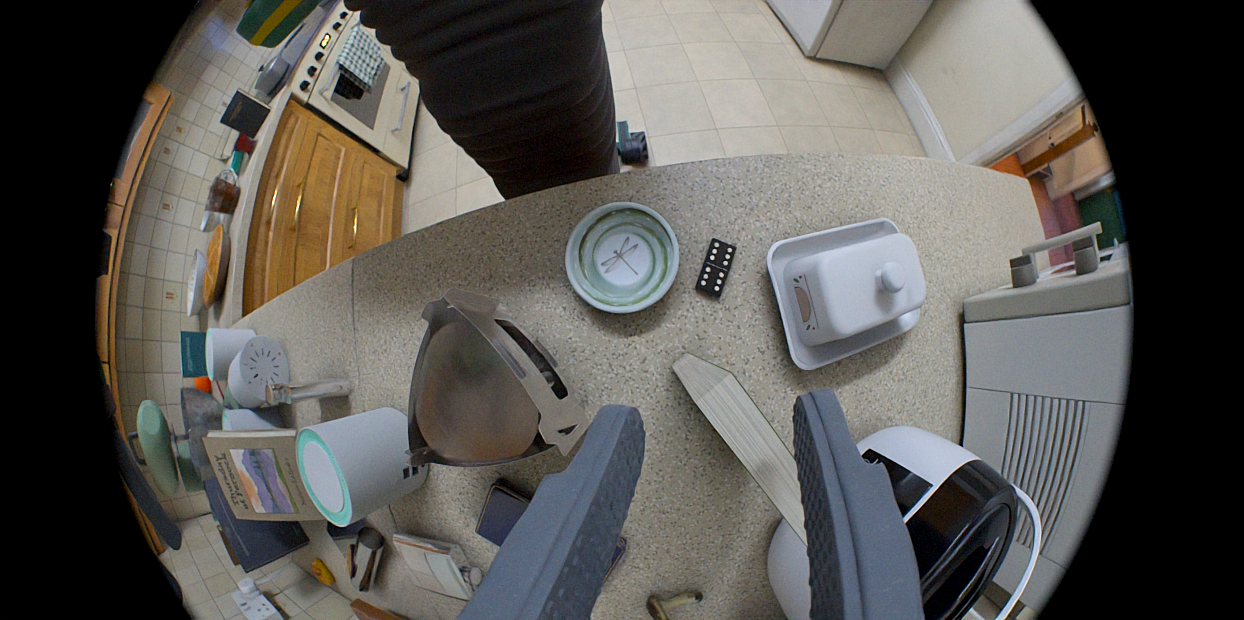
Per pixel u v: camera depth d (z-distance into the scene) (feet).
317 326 1.114
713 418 0.383
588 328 0.958
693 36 4.121
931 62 2.327
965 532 0.243
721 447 0.888
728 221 0.929
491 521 0.900
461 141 1.459
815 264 0.712
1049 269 0.528
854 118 3.713
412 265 1.051
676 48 4.135
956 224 0.805
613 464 0.257
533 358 0.971
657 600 0.809
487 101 1.204
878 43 2.903
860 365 0.847
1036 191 2.728
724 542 0.860
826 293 0.691
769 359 0.889
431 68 1.069
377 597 1.003
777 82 3.903
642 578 0.880
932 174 0.831
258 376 0.915
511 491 0.901
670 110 4.064
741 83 3.970
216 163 1.543
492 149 1.571
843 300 0.679
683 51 4.117
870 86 3.686
